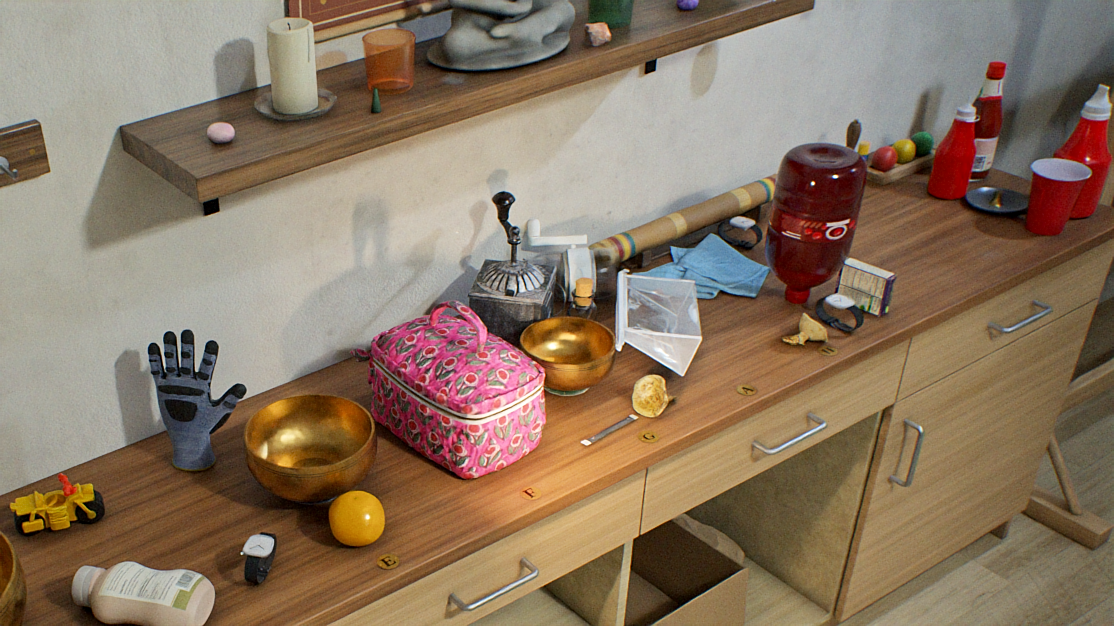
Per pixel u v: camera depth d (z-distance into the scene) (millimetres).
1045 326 2331
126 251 1758
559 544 1814
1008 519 2678
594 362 1865
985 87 2360
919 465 2323
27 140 1578
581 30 1841
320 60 1780
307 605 1595
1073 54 2850
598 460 1801
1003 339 2263
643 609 2508
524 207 2139
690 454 1888
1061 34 2783
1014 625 2553
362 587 1615
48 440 1839
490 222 2112
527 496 1743
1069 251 2212
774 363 1975
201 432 1807
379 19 1779
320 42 1766
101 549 1714
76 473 1863
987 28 2620
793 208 1982
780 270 2060
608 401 1921
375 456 1740
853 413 2096
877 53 2460
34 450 1834
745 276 2200
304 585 1626
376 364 1853
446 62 1727
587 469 1785
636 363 2003
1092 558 2697
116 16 1586
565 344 1999
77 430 1858
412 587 1676
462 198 2052
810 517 2418
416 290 2095
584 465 1793
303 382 2025
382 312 2077
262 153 1544
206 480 1827
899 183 2468
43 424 1821
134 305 1808
